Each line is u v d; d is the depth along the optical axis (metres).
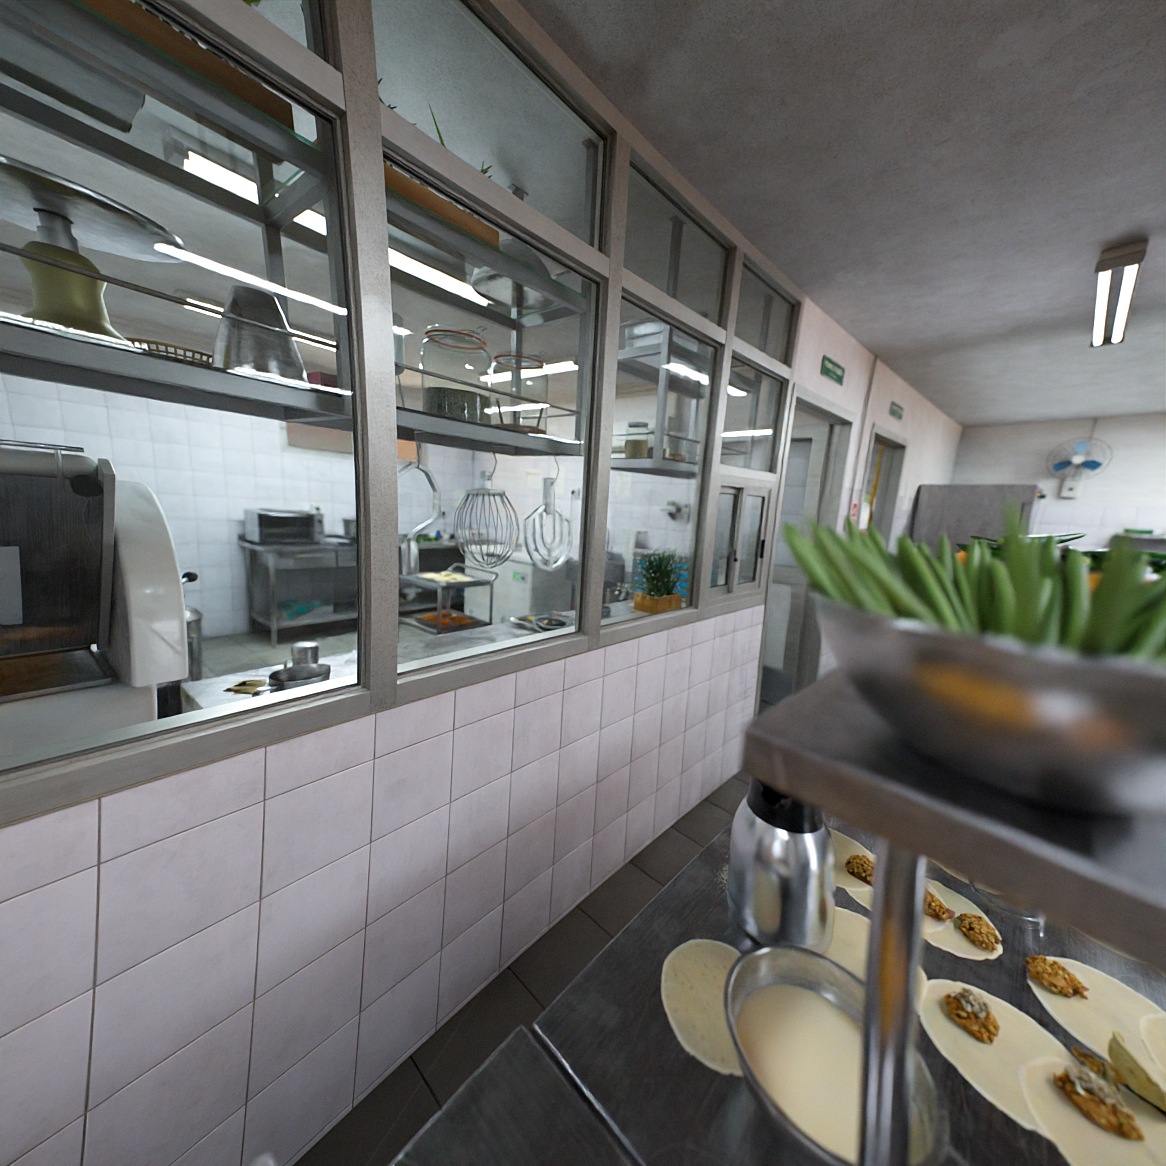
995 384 4.155
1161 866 0.258
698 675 2.318
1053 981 0.764
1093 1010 0.753
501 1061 0.595
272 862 1.071
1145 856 0.264
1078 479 5.556
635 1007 0.670
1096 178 1.744
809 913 0.745
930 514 4.981
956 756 0.295
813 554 0.397
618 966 0.718
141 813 0.912
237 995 1.074
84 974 0.907
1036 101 1.440
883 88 1.380
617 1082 0.596
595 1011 0.662
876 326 2.926
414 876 1.323
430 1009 1.434
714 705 2.484
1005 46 1.289
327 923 1.178
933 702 0.276
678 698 2.209
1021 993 0.759
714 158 1.618
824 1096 0.559
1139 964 0.247
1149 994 0.793
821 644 3.588
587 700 1.736
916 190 1.762
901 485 4.583
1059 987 0.761
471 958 1.515
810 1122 0.538
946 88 1.387
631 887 1.953
